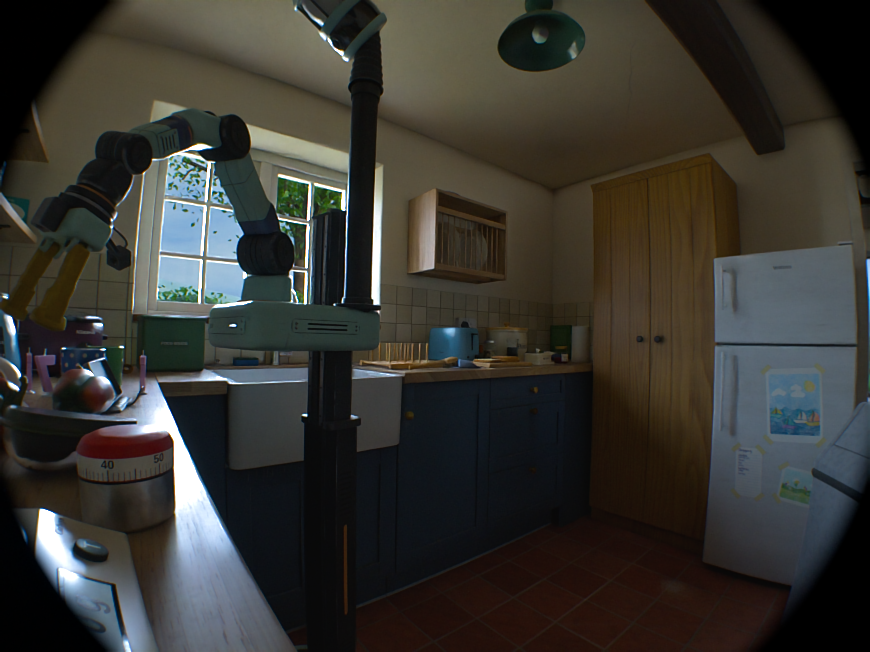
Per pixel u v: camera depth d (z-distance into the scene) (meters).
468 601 1.502
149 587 0.176
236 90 1.661
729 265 1.633
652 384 1.997
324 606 0.808
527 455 1.968
